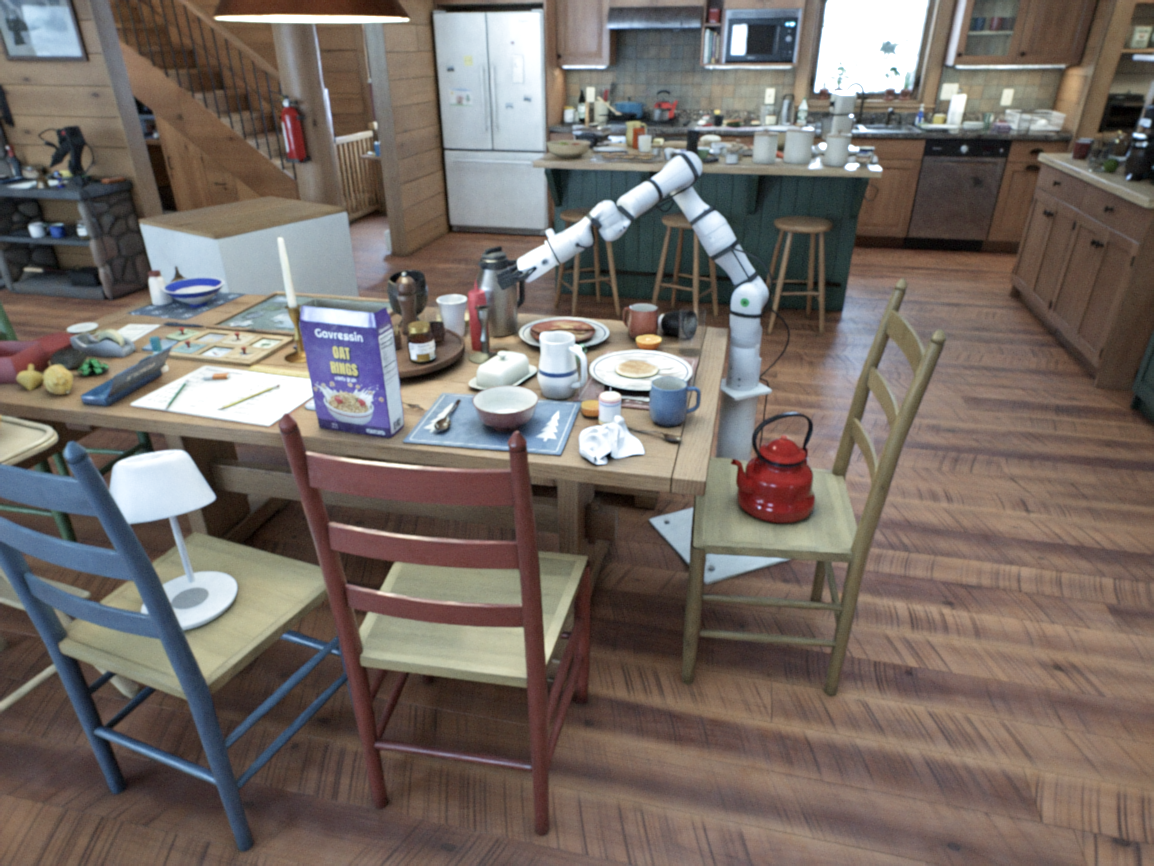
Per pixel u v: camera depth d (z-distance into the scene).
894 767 1.819
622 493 2.809
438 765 1.829
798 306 4.927
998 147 5.795
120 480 1.454
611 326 2.373
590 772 1.809
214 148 6.924
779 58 6.044
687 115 6.747
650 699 2.008
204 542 1.862
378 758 1.660
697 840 1.655
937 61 6.148
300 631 2.247
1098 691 2.031
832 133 4.651
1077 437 3.323
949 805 1.730
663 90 6.529
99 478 1.160
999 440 3.301
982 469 3.079
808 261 4.785
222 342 2.223
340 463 1.228
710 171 4.356
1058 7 5.565
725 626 2.257
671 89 6.692
